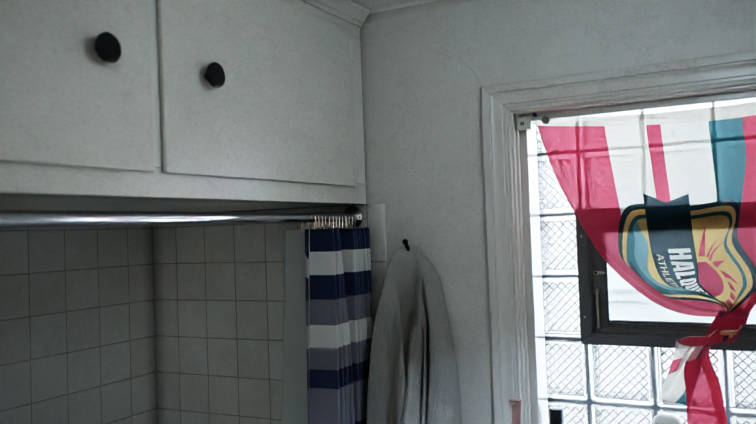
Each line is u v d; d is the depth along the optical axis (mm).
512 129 1822
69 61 1161
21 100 1085
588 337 1845
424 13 1932
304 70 1738
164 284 2329
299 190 1720
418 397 1830
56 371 2029
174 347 2309
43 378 1993
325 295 1801
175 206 1732
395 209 1969
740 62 1581
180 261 2300
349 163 1903
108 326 2188
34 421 1966
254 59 1572
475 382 1865
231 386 2207
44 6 1127
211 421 2241
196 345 2269
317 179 1767
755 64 1570
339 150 1862
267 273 2149
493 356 1822
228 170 1482
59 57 1145
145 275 2321
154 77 1333
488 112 1831
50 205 1483
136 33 1284
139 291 2297
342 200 1888
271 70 1623
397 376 1839
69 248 2080
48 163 1121
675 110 1752
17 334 1932
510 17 1826
